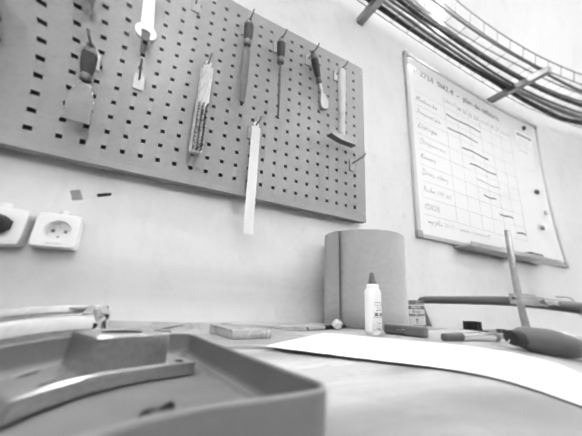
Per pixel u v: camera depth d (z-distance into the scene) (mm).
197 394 162
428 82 1464
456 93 1582
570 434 181
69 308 541
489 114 1720
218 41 867
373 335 568
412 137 1292
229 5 914
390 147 1229
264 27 966
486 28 1913
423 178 1277
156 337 190
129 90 713
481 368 277
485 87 1790
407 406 167
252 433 96
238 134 837
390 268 743
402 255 780
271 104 915
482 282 1360
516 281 643
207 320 740
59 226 599
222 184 782
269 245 866
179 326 538
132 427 80
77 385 157
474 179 1489
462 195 1403
